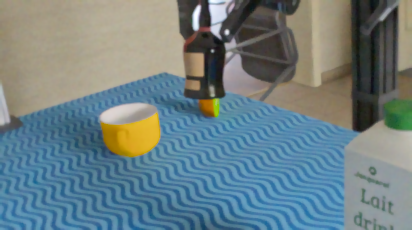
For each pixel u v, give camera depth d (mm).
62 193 803
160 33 2740
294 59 3218
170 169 844
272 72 3370
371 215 457
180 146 921
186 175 821
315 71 3449
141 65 2721
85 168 875
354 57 979
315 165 810
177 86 1224
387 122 441
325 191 737
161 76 1308
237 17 787
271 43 3258
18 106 2398
